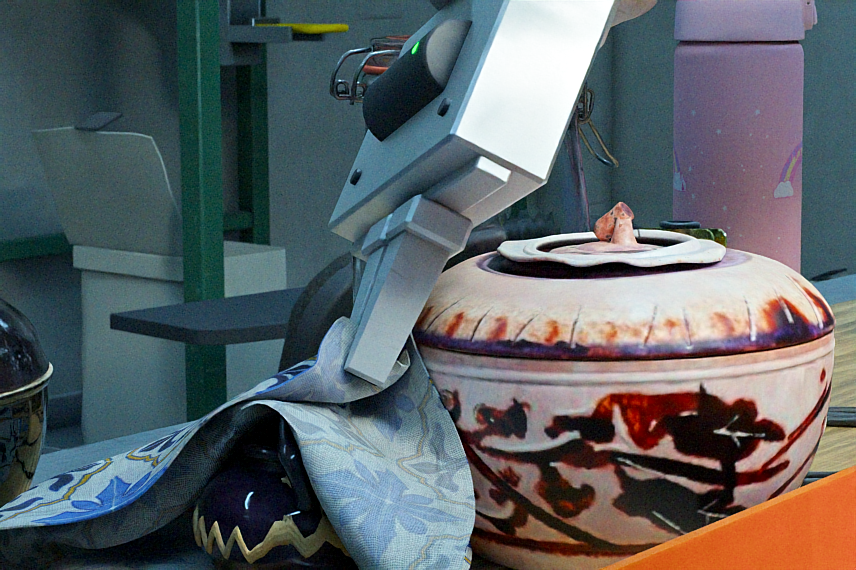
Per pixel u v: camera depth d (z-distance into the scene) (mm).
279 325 2459
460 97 679
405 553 645
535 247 752
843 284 1389
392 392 732
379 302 704
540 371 685
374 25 4053
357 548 652
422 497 676
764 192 1175
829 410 970
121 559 741
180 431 732
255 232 3761
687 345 681
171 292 2924
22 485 750
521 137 675
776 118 1172
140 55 3618
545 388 685
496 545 726
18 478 744
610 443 684
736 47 1164
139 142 2839
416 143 708
